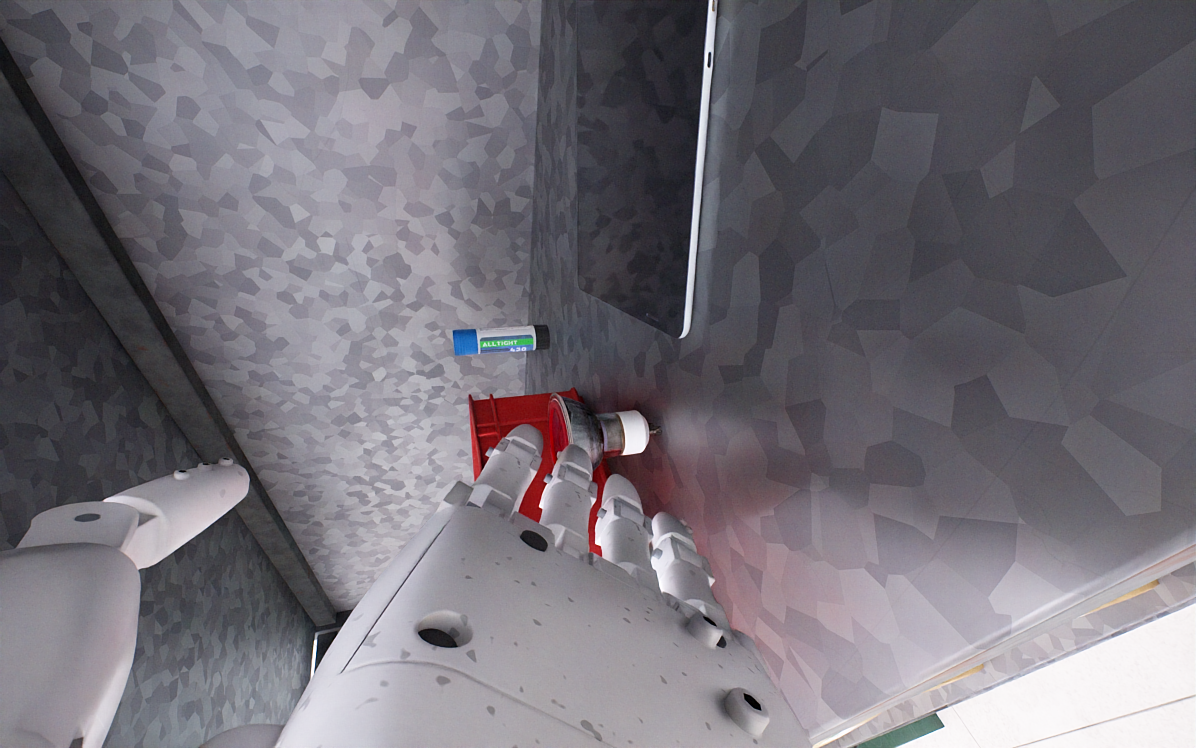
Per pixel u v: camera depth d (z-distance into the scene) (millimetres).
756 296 167
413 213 473
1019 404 94
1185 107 70
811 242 141
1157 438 76
